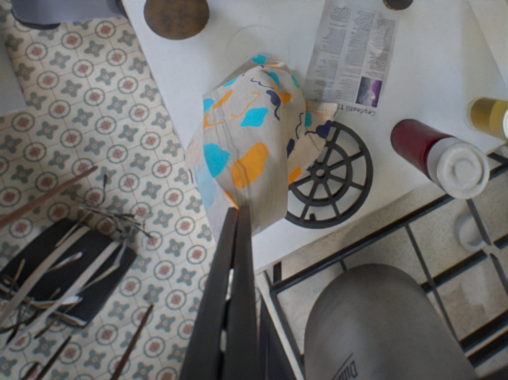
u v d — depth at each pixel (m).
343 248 0.286
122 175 1.037
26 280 0.766
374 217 0.325
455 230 0.336
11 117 0.999
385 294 0.239
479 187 0.216
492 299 0.338
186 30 0.259
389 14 0.319
